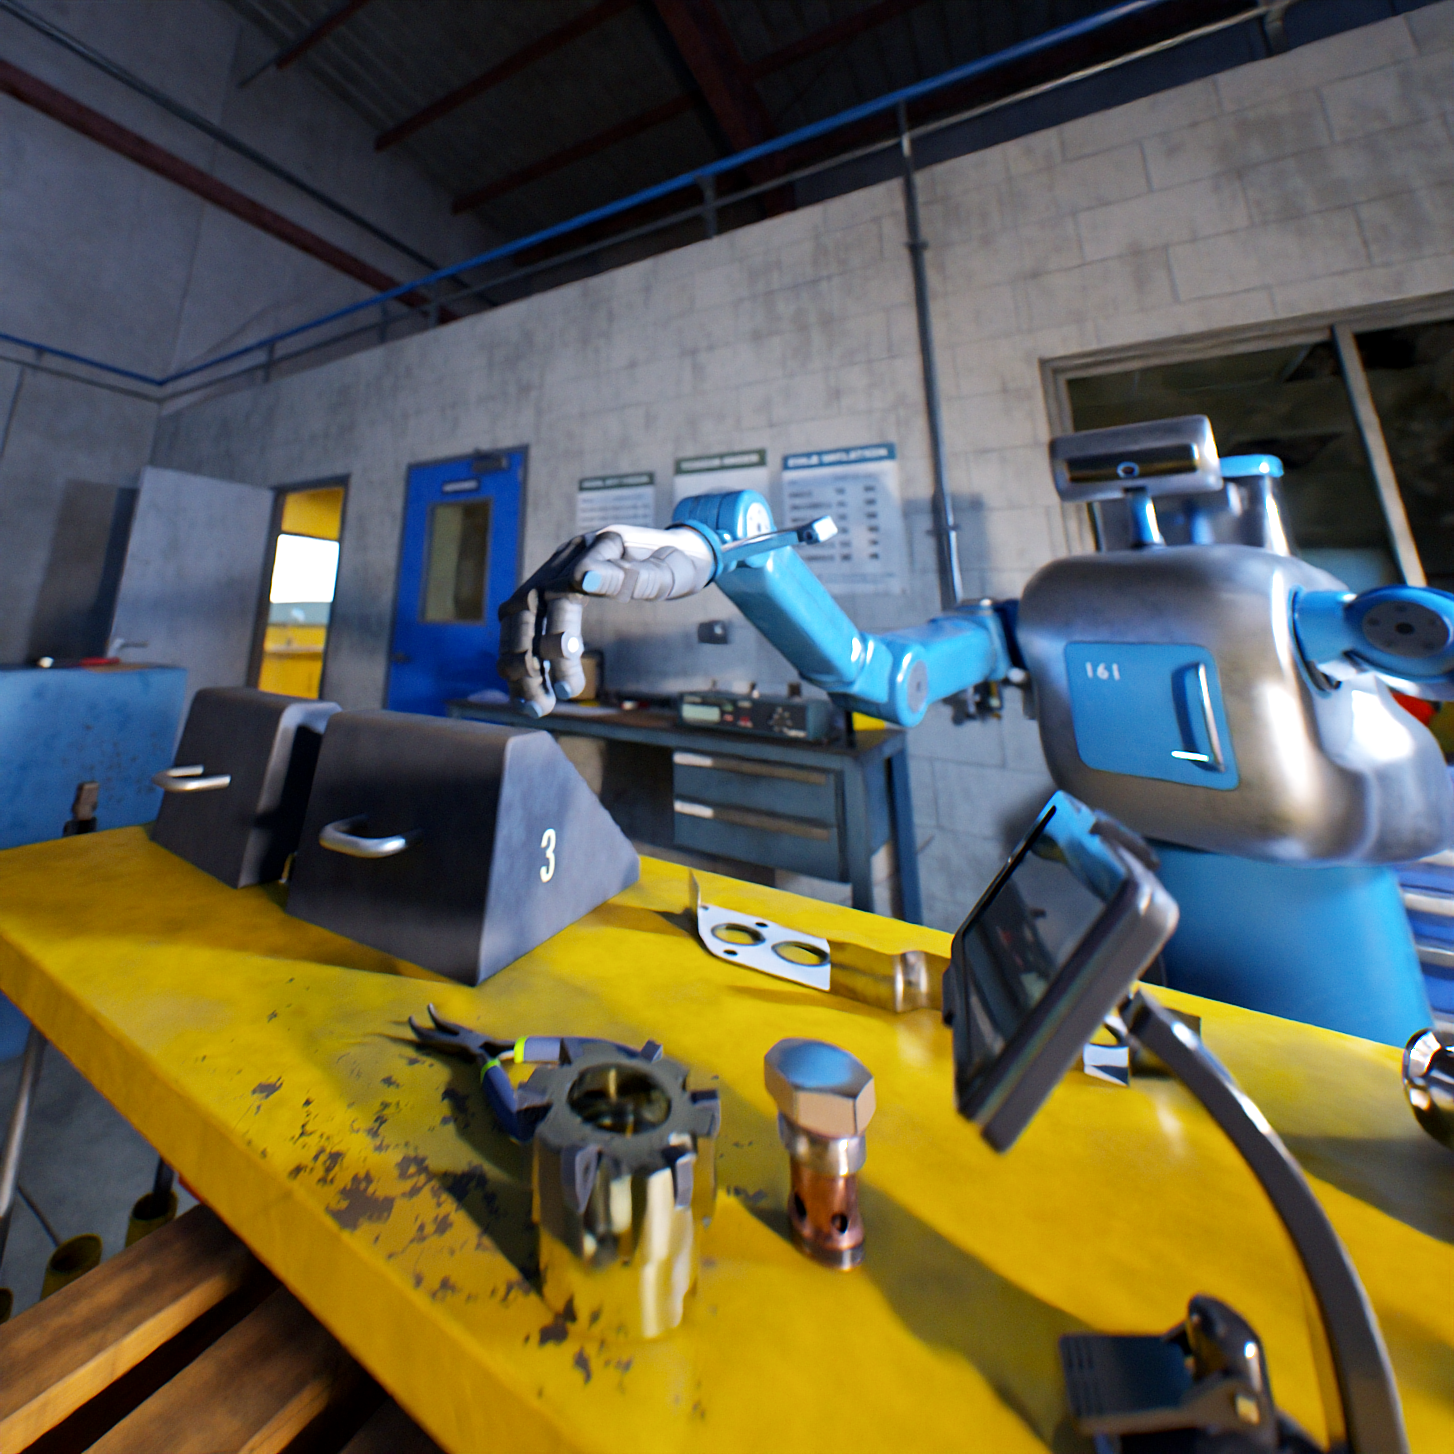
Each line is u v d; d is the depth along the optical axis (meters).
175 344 6.561
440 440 3.943
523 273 3.798
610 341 3.367
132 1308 0.554
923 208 2.608
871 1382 0.211
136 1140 1.533
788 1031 0.400
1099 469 1.060
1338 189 1.928
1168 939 1.066
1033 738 2.040
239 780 0.632
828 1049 0.286
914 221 2.559
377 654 3.830
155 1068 0.347
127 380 6.160
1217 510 1.096
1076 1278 0.249
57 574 5.545
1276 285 1.957
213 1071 0.344
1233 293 2.009
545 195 9.936
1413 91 1.884
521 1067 0.357
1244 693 0.866
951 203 2.551
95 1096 1.667
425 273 9.506
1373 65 1.946
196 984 0.425
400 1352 0.232
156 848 0.672
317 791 0.563
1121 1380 0.197
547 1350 0.217
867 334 2.621
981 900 0.288
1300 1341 0.229
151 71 6.685
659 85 7.916
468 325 4.037
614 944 0.503
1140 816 0.947
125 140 6.221
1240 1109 0.195
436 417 4.012
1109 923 0.176
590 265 10.883
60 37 5.756
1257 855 0.861
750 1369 0.214
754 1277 0.245
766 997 0.437
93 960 0.450
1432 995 1.193
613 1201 0.230
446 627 3.555
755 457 2.769
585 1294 0.225
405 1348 0.231
